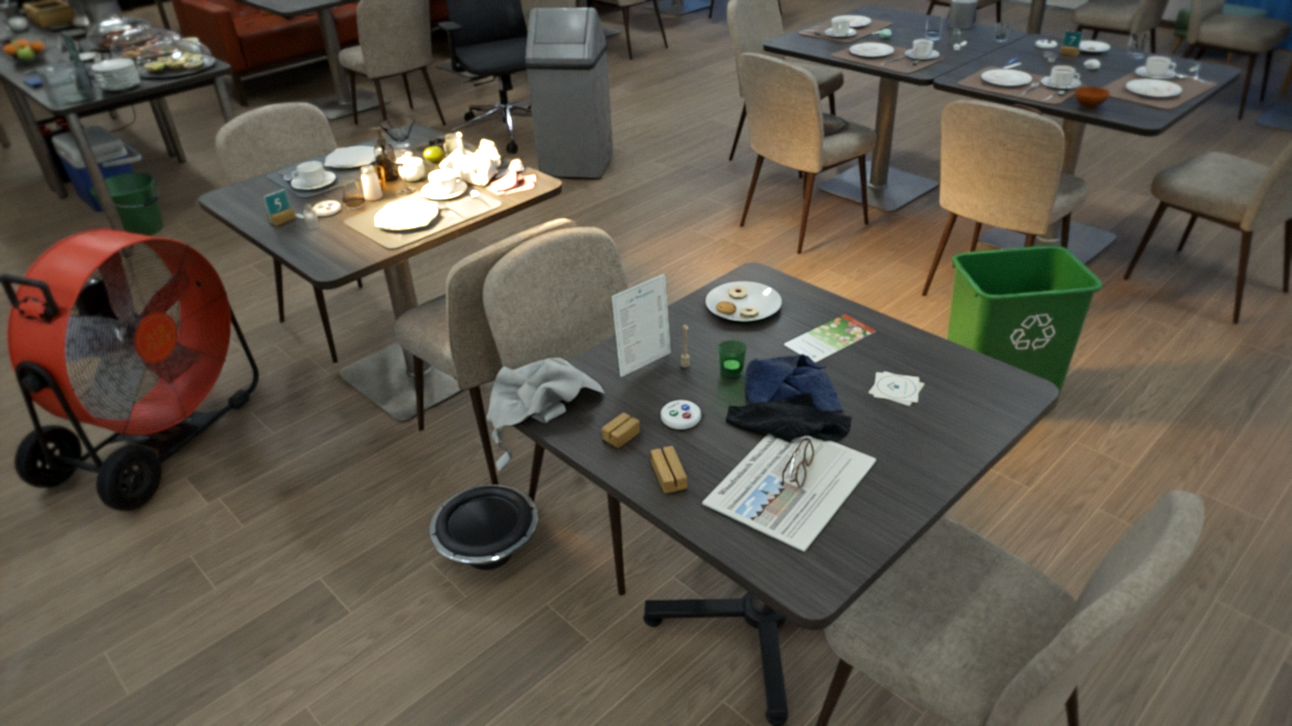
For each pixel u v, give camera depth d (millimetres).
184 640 2450
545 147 4823
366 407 3284
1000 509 2724
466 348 2610
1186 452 2897
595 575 2578
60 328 2635
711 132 5395
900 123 5383
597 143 4770
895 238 4185
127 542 2768
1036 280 3086
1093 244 4034
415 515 2811
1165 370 3261
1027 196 3285
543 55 4548
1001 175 3287
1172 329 3474
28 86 4192
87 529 2822
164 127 5345
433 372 3430
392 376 3420
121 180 4570
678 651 2352
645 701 2235
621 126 5543
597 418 1962
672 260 4102
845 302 2312
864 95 5817
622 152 5195
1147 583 1404
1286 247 3567
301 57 6327
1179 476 2808
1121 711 2157
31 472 2883
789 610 1515
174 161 5381
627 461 1841
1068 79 3522
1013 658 1744
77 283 2663
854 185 4660
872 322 2230
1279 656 2262
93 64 4452
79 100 3962
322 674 2341
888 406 1953
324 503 2874
